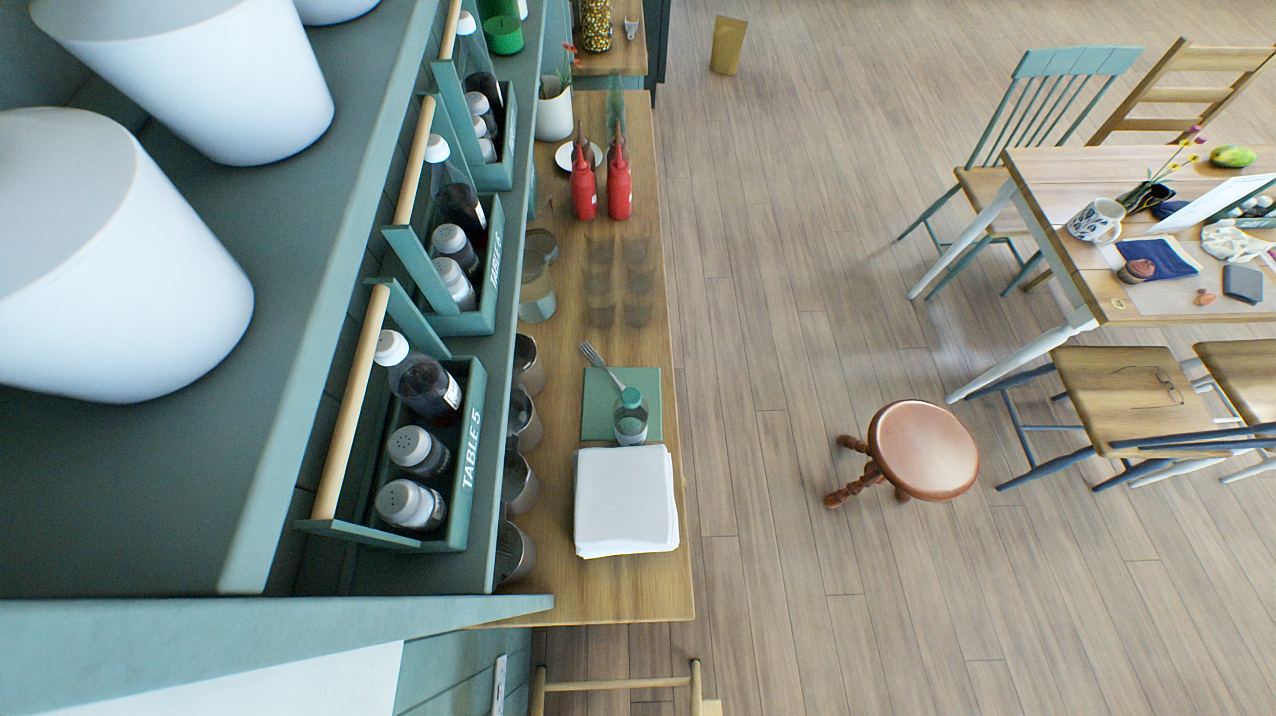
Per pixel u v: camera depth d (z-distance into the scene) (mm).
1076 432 1854
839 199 2442
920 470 1328
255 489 157
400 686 637
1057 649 1510
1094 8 3344
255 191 221
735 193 2457
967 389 1789
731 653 1498
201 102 192
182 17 170
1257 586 1600
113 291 132
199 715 338
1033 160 1488
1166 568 1625
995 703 1442
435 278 435
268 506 162
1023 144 2655
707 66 2982
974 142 2660
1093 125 2737
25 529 150
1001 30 3202
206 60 181
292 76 209
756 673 1474
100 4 166
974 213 2403
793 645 1510
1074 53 1570
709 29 3181
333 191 221
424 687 712
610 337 998
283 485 169
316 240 207
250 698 384
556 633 1520
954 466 1333
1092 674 1479
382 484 410
